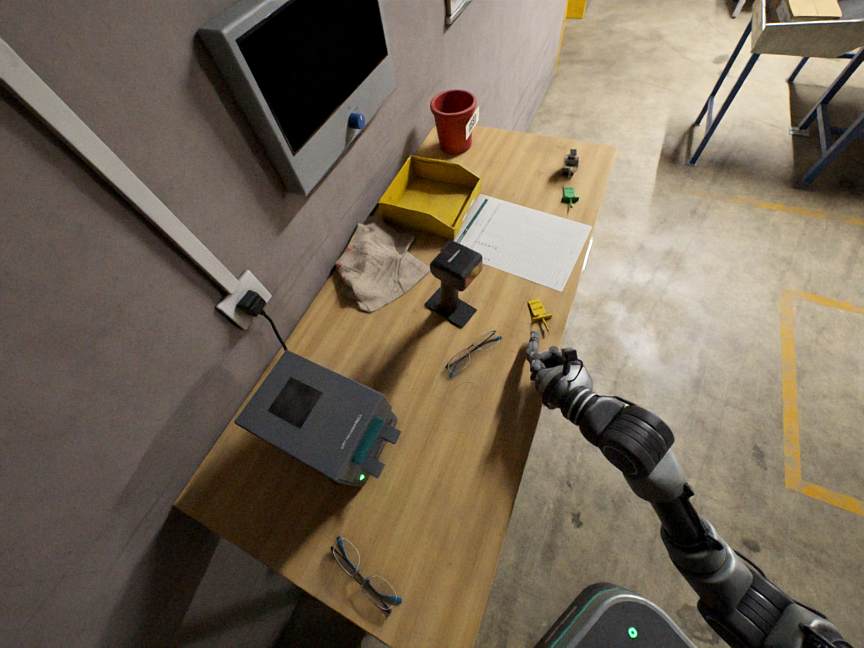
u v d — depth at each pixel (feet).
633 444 1.530
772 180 6.779
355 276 2.693
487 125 5.459
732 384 4.956
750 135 7.477
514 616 3.947
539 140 3.424
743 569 1.715
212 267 1.815
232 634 3.120
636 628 3.174
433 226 2.851
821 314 5.331
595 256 6.321
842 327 5.197
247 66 1.572
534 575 4.113
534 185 3.114
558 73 9.502
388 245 2.875
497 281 2.636
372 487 2.008
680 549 1.739
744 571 1.713
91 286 1.410
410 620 1.692
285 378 1.888
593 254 6.348
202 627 2.704
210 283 1.892
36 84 1.084
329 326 2.594
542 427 4.937
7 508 1.375
